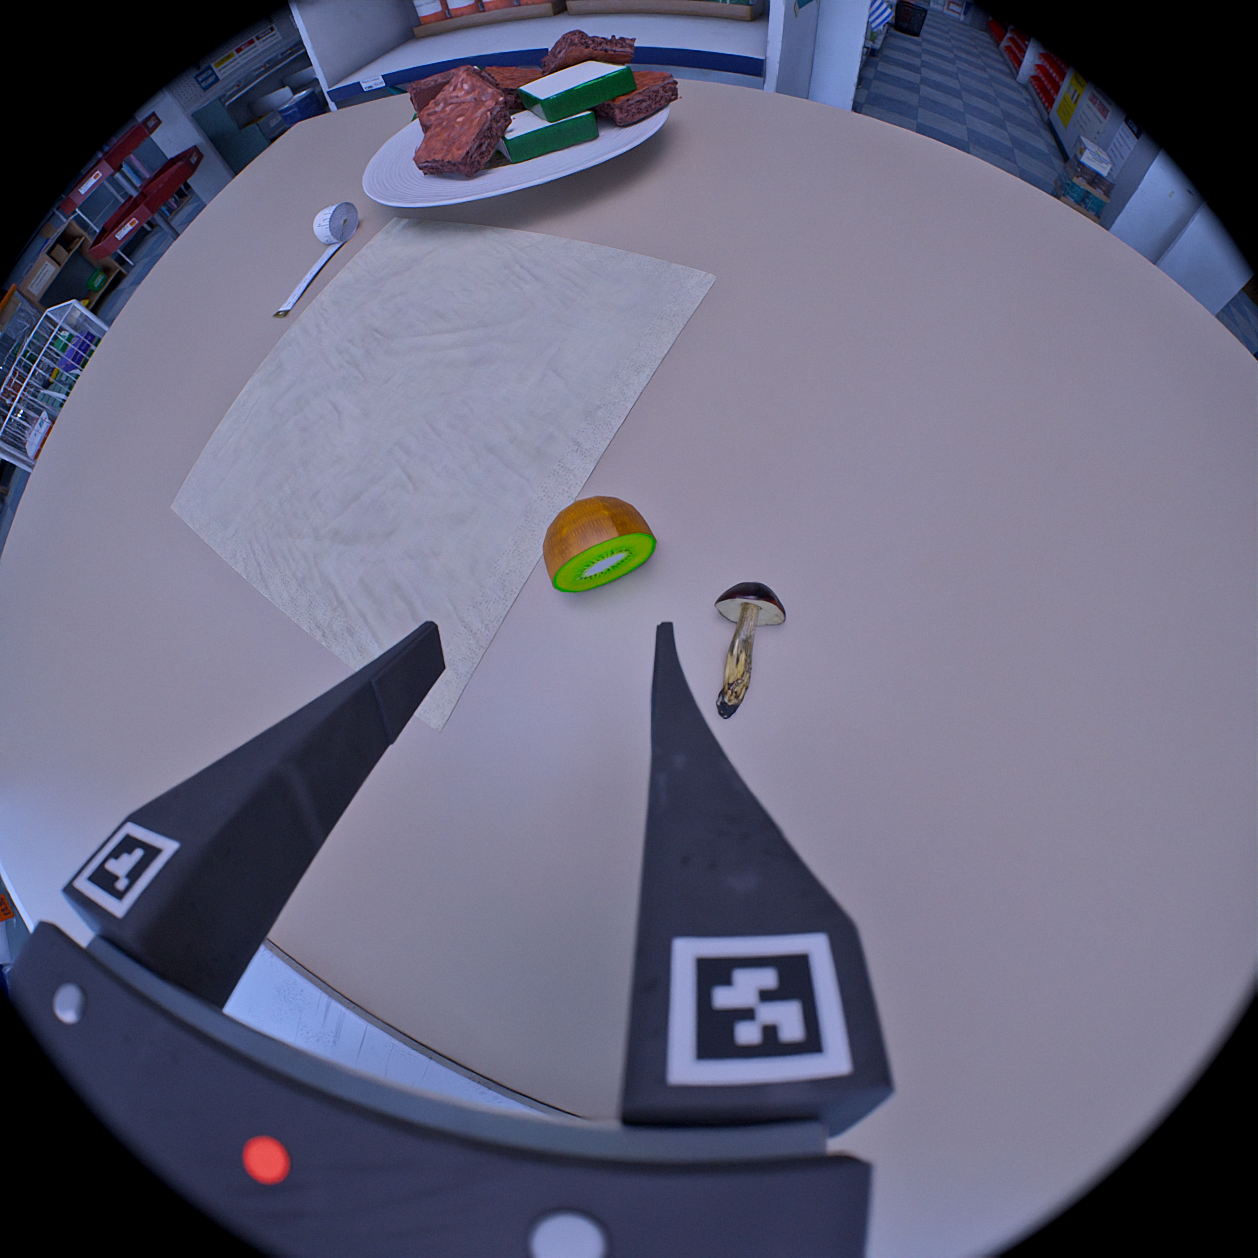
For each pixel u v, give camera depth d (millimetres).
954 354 292
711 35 432
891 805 247
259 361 350
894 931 233
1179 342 282
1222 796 211
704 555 280
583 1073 231
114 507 345
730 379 299
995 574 263
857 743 254
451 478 302
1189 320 286
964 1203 172
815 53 526
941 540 270
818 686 262
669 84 291
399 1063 228
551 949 248
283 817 81
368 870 263
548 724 270
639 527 237
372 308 343
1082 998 203
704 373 302
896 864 240
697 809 74
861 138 353
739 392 297
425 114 301
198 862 59
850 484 280
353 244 370
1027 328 293
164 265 446
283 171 450
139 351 398
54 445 400
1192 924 195
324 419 324
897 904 236
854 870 242
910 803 246
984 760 245
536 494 294
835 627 266
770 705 262
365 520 303
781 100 376
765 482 285
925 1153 193
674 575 279
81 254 1692
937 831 241
